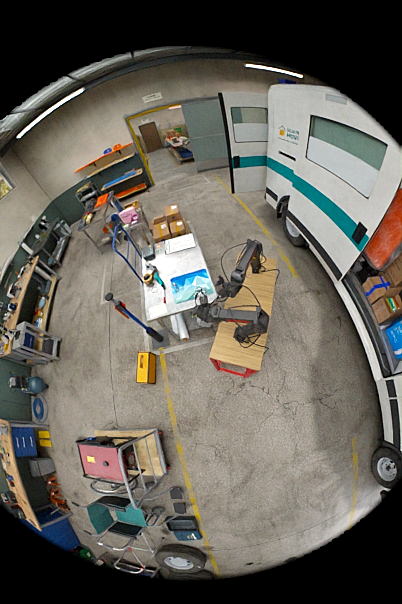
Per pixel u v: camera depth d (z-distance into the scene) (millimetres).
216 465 1425
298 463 1199
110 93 1468
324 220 1361
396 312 878
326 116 469
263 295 1216
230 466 1388
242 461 1388
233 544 740
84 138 2459
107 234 3324
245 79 1361
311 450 1226
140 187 4154
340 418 1277
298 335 1848
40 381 2091
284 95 643
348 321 1720
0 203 1814
